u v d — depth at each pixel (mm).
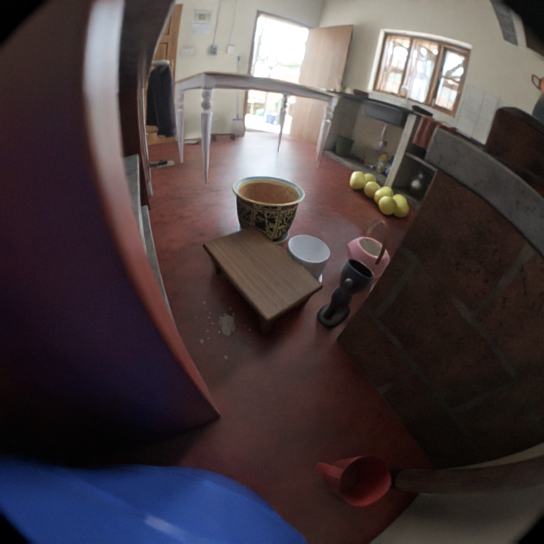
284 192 933
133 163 677
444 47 779
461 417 284
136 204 444
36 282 52
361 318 524
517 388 169
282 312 544
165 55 1335
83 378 103
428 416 372
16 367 58
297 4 1275
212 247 674
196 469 312
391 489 318
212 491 178
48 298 59
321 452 408
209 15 1131
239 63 1872
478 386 252
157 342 125
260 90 1506
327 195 1419
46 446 131
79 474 75
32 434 96
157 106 468
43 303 58
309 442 426
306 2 1256
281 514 286
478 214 216
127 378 133
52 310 64
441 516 150
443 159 234
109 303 84
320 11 1432
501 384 204
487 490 85
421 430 393
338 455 402
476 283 247
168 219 983
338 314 692
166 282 712
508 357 195
